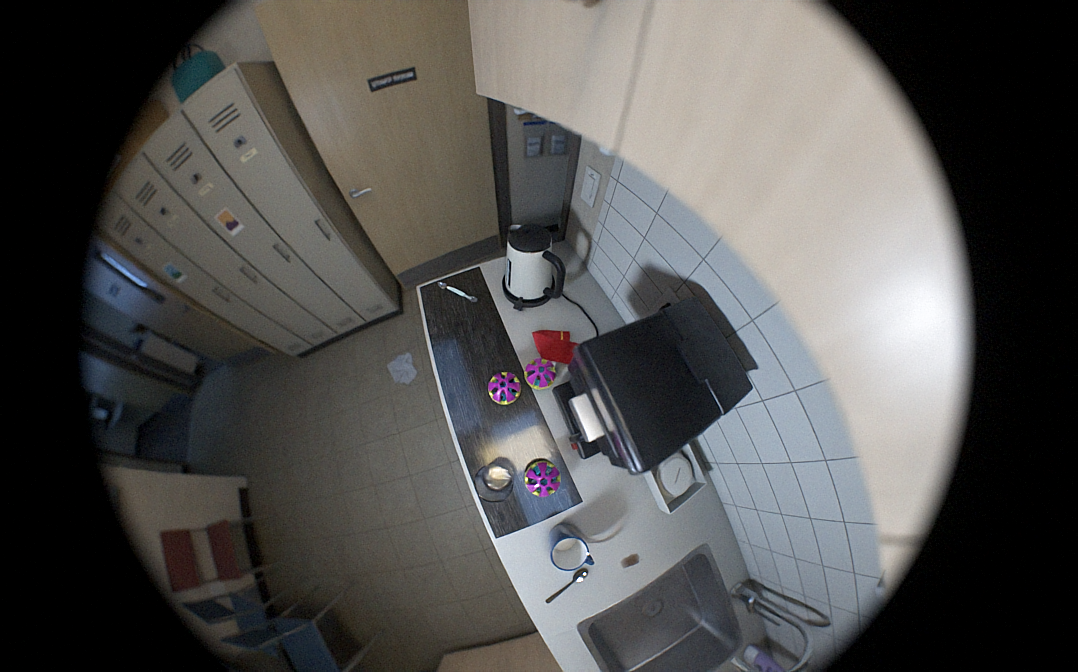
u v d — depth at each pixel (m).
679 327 0.315
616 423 0.260
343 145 0.755
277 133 0.424
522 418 0.556
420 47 0.541
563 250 0.838
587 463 0.505
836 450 0.152
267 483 1.009
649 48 0.062
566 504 0.458
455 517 1.110
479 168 1.298
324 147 0.702
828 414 0.171
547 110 0.173
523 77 0.172
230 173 0.377
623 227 0.532
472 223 1.665
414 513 1.100
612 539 0.412
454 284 0.752
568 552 0.387
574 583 0.361
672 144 0.090
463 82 0.783
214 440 1.042
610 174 0.492
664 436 0.244
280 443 1.186
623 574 0.364
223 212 0.456
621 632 0.357
